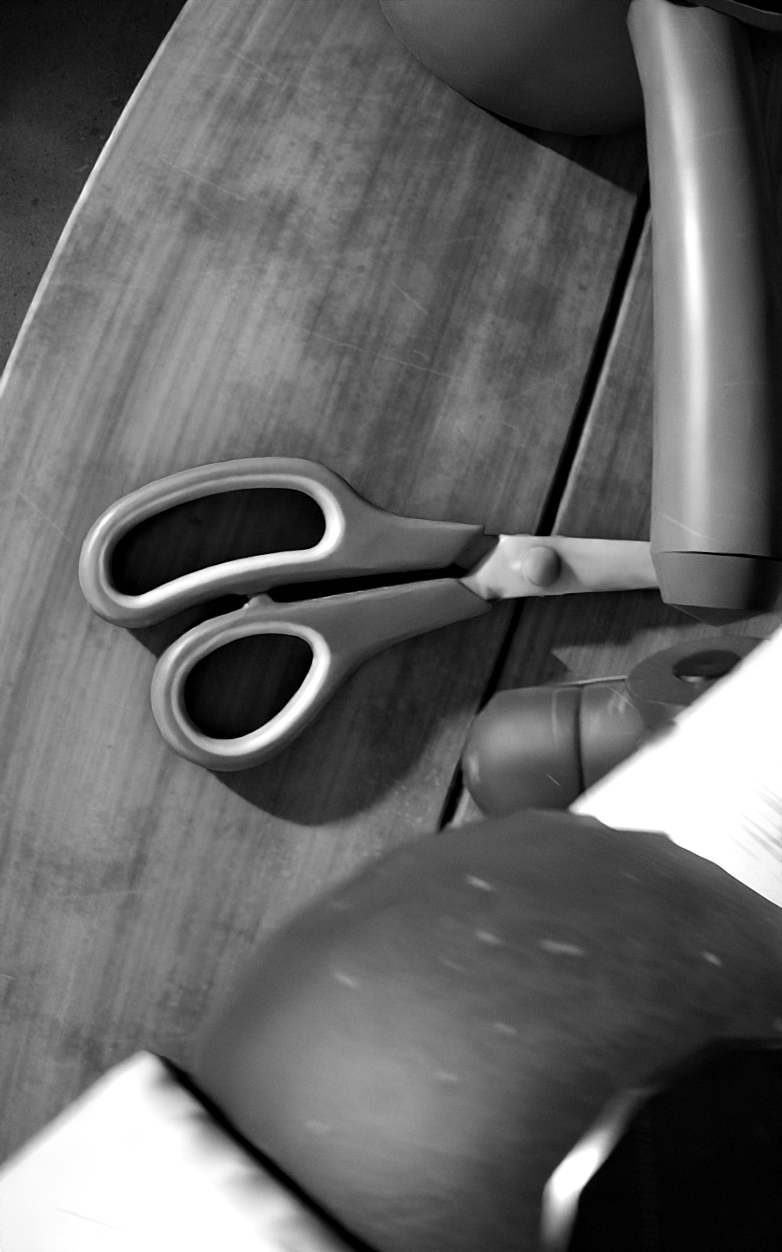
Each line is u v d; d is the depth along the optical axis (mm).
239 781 249
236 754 237
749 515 156
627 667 273
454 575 258
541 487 261
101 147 997
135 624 229
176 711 233
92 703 239
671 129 159
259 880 253
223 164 233
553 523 265
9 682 233
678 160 158
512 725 115
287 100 234
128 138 226
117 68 988
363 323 246
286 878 255
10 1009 240
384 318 247
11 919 238
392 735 258
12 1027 240
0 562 230
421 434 252
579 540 257
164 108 227
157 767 244
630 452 268
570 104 225
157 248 231
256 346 240
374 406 249
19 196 981
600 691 113
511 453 259
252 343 240
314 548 241
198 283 235
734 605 159
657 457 169
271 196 237
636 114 231
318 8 233
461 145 247
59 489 232
